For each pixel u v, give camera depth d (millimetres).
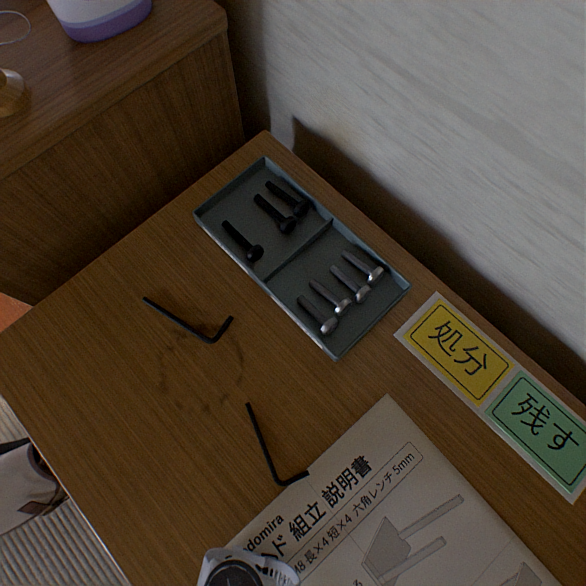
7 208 328
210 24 335
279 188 402
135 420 344
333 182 496
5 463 701
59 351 365
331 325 344
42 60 321
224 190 400
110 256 395
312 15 329
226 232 398
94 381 355
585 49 201
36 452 906
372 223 401
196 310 375
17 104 301
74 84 312
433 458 329
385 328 365
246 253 390
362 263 371
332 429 338
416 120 321
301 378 352
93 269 391
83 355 363
